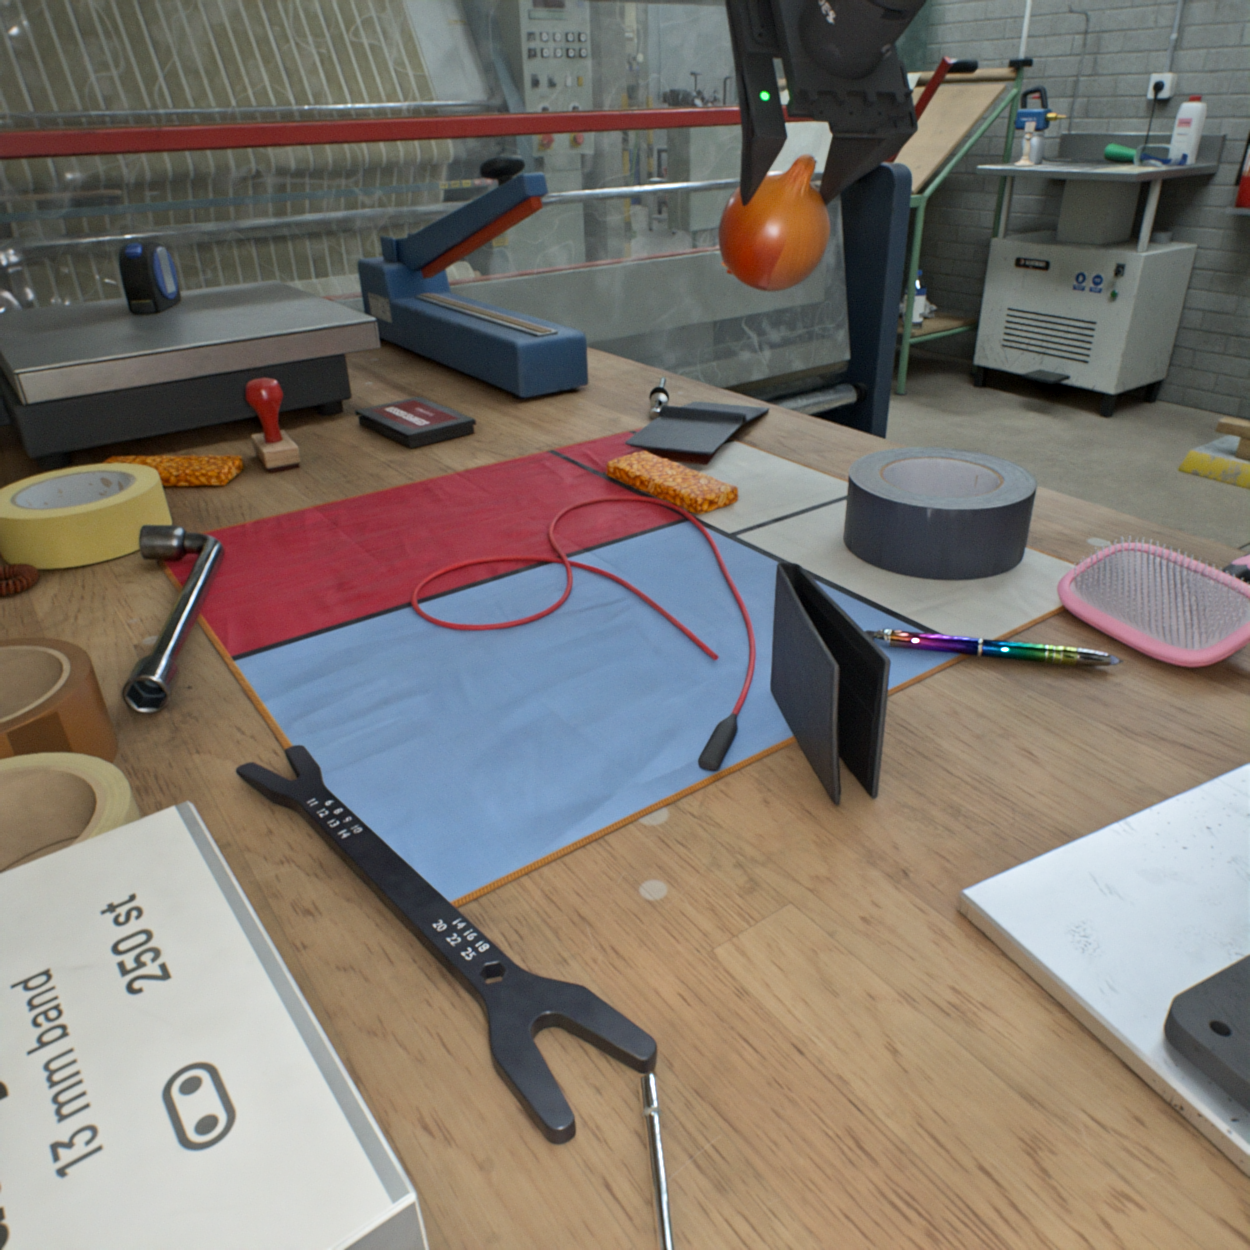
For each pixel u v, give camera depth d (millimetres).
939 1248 267
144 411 892
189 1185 196
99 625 604
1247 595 525
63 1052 224
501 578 648
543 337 1017
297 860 411
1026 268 3913
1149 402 3998
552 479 815
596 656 554
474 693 522
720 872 398
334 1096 212
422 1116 305
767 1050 323
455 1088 314
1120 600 549
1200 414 3853
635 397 1037
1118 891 369
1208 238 3699
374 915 382
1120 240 3805
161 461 839
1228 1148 284
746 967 354
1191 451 3291
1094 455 3455
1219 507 3003
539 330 1027
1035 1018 332
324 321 955
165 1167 199
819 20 553
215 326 946
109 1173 198
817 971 352
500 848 413
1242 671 524
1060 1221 272
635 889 391
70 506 680
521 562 670
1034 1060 317
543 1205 280
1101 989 329
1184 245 3693
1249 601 534
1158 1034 313
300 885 397
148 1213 191
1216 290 3730
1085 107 3926
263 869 406
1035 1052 320
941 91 4121
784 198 654
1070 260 3756
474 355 1082
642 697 515
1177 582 557
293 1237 186
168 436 953
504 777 456
